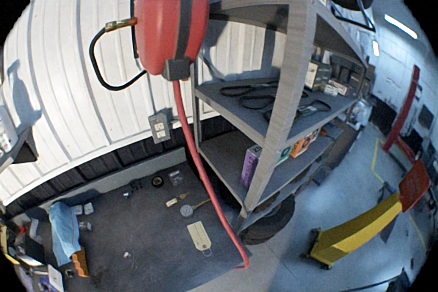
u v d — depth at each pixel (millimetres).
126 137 569
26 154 227
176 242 485
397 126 1740
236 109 432
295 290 764
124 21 192
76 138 426
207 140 825
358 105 1833
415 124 1490
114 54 356
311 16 131
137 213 560
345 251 671
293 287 794
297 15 140
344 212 1312
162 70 266
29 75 144
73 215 463
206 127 802
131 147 618
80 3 141
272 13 307
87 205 519
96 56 319
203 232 524
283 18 339
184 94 612
